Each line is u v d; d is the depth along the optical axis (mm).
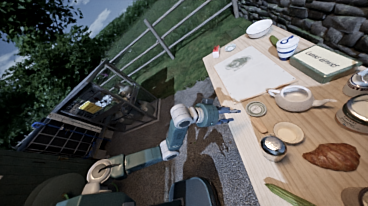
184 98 2110
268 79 639
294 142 421
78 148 2250
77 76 6681
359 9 817
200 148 1413
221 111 425
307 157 404
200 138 1487
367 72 404
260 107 593
